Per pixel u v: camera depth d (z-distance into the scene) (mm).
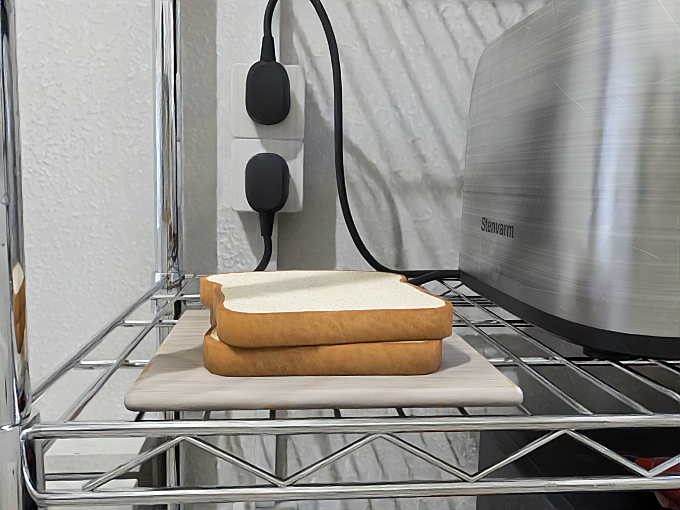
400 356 250
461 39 596
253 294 279
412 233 613
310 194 600
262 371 245
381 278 333
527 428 232
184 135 582
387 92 595
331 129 594
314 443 629
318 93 589
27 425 211
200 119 582
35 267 584
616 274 296
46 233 581
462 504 652
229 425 221
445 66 597
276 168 532
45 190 576
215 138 585
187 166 586
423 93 598
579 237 311
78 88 569
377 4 585
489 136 432
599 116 300
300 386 235
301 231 603
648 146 284
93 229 584
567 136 321
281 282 313
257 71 521
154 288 487
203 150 585
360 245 537
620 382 653
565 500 452
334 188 601
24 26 558
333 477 636
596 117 302
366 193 605
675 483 240
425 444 641
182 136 582
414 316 253
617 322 297
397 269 616
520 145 376
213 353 246
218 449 223
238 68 539
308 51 584
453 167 610
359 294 285
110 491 221
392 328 251
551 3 352
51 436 215
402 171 605
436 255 618
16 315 207
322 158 597
